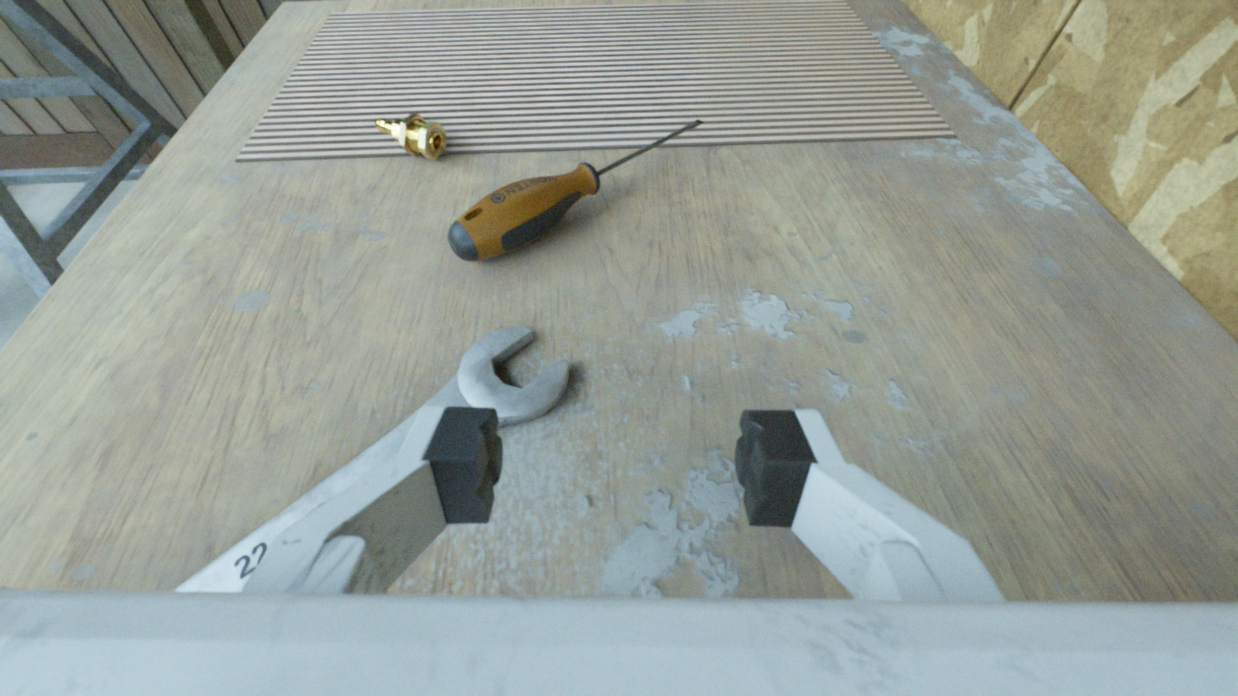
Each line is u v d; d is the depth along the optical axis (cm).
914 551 7.3
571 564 19.0
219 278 27.9
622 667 5.2
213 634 5.5
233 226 30.5
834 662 5.3
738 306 26.6
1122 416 22.6
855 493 8.3
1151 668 5.2
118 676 5.2
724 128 36.4
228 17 145.2
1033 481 20.9
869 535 8.2
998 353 24.7
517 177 33.2
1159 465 21.3
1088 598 18.3
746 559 19.1
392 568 8.9
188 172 33.7
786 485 9.3
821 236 29.7
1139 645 5.4
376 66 42.1
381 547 8.5
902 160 34.2
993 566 18.9
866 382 23.8
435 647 5.4
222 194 32.3
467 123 36.9
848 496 8.3
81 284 27.7
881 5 49.5
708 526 19.8
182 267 28.4
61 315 26.4
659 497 20.5
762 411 10.1
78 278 28.0
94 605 5.9
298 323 26.0
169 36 148.2
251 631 5.6
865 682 5.1
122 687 5.1
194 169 33.9
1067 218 30.6
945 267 28.2
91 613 5.8
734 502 20.4
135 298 27.1
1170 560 19.0
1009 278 27.7
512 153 34.8
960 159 34.2
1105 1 31.1
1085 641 5.5
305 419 22.7
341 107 38.3
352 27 46.6
